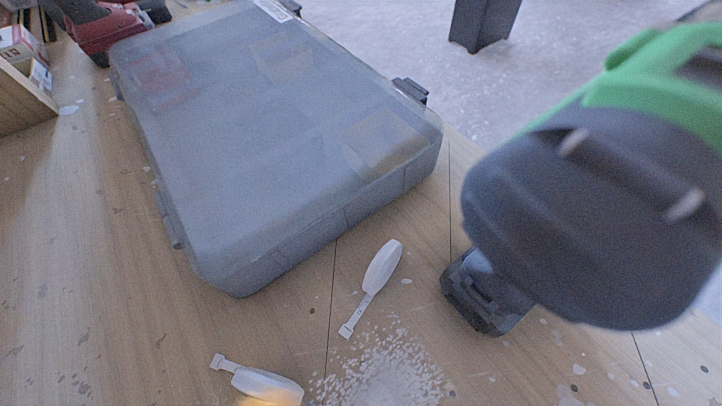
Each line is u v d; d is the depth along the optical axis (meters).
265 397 0.181
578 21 2.101
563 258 0.061
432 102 1.707
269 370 0.235
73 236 0.320
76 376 0.242
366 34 2.194
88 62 0.532
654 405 0.207
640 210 0.052
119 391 0.234
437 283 0.266
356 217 0.280
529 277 0.069
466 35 1.908
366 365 0.232
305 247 0.258
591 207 0.056
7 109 0.407
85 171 0.375
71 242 0.316
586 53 1.878
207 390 0.230
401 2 2.451
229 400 0.226
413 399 0.218
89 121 0.433
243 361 0.240
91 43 0.409
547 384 0.218
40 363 0.250
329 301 0.263
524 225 0.065
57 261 0.304
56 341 0.259
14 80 0.392
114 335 0.259
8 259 0.309
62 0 0.378
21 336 0.263
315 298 0.265
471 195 0.079
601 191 0.055
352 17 2.359
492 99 1.688
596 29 2.027
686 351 0.224
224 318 0.261
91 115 0.441
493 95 1.707
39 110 0.428
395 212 0.311
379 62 1.974
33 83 0.449
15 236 0.325
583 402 0.211
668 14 2.075
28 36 0.527
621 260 0.054
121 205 0.340
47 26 0.622
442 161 0.346
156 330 0.259
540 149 0.062
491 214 0.073
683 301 0.052
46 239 0.320
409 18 2.288
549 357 0.228
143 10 0.569
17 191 0.364
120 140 0.405
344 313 0.256
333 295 0.266
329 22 2.337
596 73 1.758
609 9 2.167
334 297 0.265
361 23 2.294
